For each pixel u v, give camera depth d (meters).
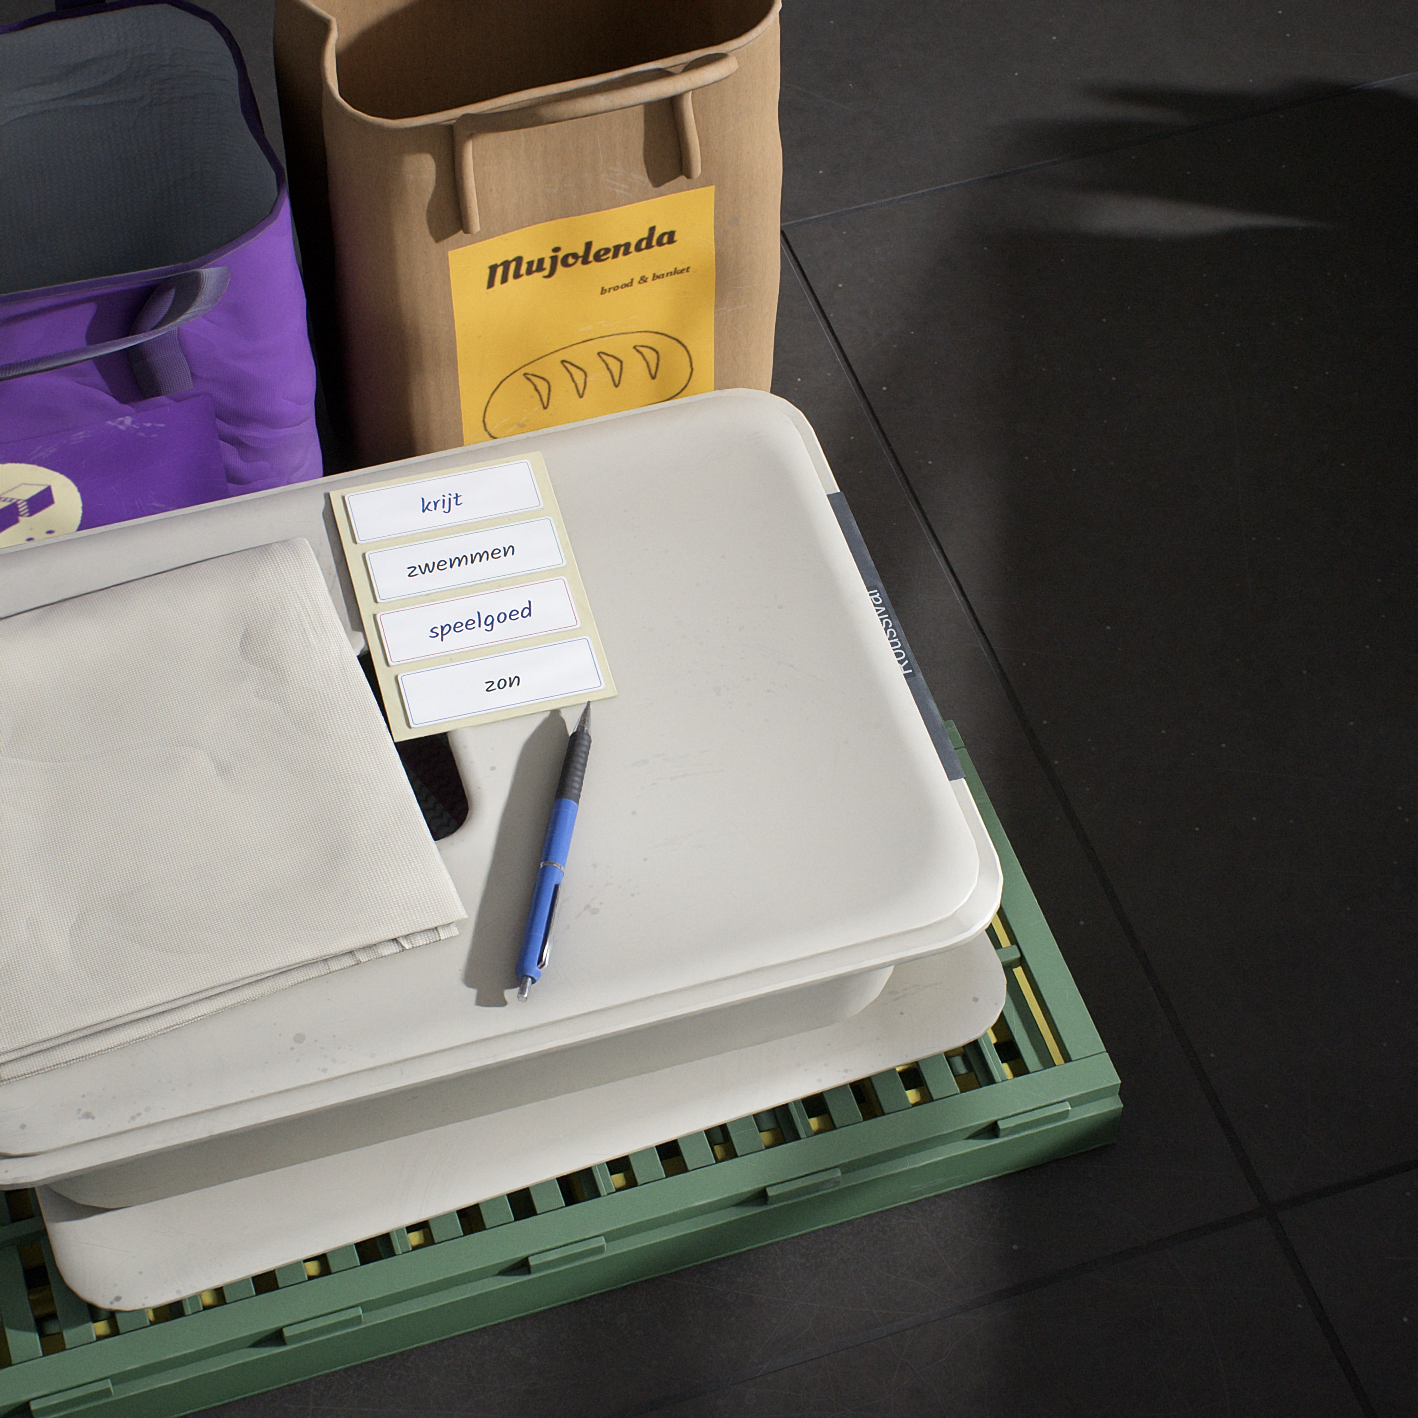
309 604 1.340
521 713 1.319
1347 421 1.635
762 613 1.354
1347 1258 1.357
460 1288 1.307
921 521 1.594
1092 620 1.557
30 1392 1.267
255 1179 1.311
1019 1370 1.325
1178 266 1.698
